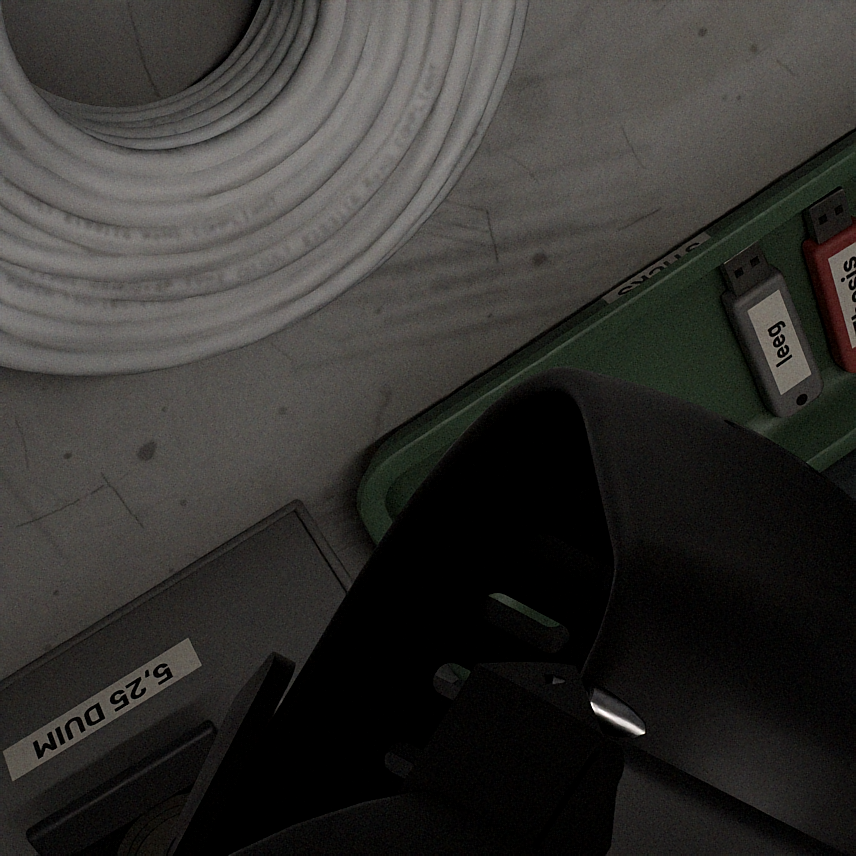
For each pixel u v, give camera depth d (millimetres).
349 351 483
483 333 495
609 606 73
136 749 449
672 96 483
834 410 536
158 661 470
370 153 394
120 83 429
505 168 475
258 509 495
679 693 71
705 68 482
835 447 528
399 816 71
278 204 391
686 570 75
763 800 70
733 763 70
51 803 447
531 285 494
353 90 388
